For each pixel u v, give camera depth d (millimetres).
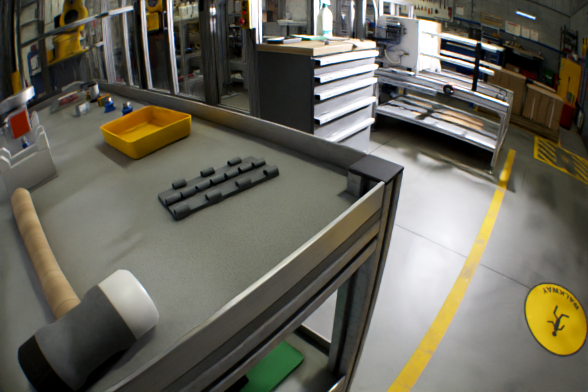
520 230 1627
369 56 1752
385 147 2508
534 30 5461
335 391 470
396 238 1620
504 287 1288
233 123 431
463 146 2589
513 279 1320
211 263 229
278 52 1567
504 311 1173
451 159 2366
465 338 1095
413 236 1629
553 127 2875
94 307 142
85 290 198
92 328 136
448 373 978
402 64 2285
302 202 290
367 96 1959
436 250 1534
